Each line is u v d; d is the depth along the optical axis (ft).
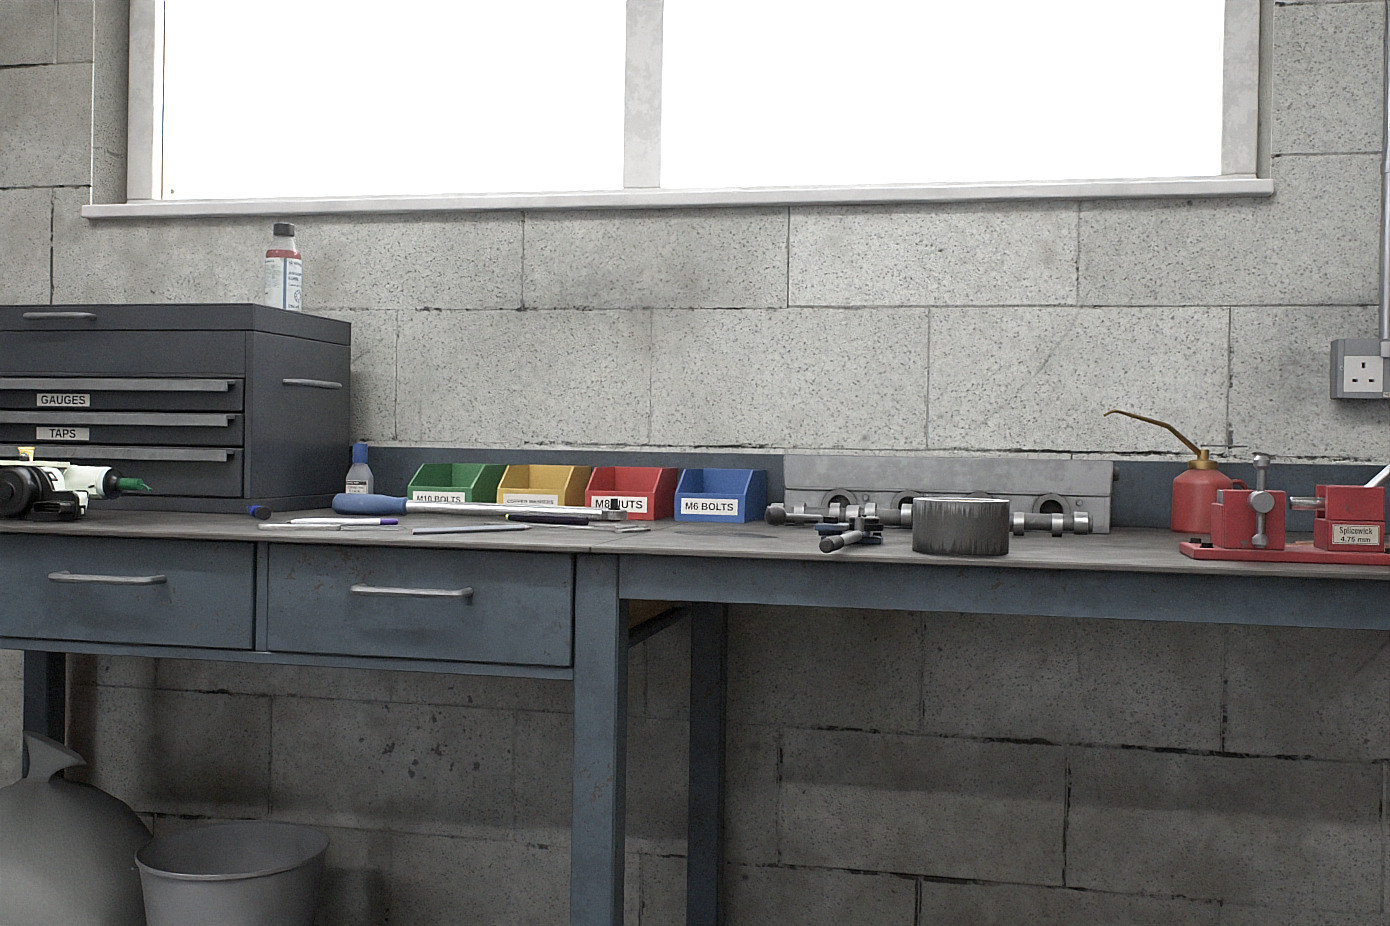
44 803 6.331
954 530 4.525
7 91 7.972
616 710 4.765
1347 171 6.452
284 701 7.614
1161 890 6.635
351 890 7.529
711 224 7.093
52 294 7.909
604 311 7.217
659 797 7.162
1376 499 4.505
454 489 6.578
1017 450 6.778
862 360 6.929
